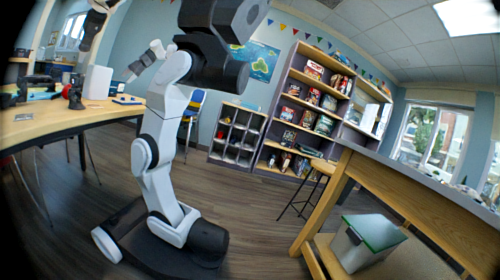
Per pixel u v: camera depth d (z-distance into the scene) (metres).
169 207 0.558
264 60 2.052
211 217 1.049
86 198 0.557
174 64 0.366
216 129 1.960
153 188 0.501
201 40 0.370
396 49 1.581
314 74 2.026
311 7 1.646
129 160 1.221
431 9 0.551
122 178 0.949
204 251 0.509
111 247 0.351
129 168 1.114
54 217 0.265
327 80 2.264
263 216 1.283
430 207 0.264
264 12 0.448
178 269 0.444
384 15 1.119
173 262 0.464
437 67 1.226
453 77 1.079
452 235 0.157
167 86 0.390
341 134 2.344
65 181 0.503
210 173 1.709
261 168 2.118
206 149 2.290
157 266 0.407
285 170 2.190
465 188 0.342
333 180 0.783
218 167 1.939
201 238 0.517
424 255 0.684
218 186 1.511
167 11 1.574
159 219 0.502
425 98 1.751
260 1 0.371
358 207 2.034
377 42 1.717
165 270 0.410
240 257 0.784
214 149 2.251
